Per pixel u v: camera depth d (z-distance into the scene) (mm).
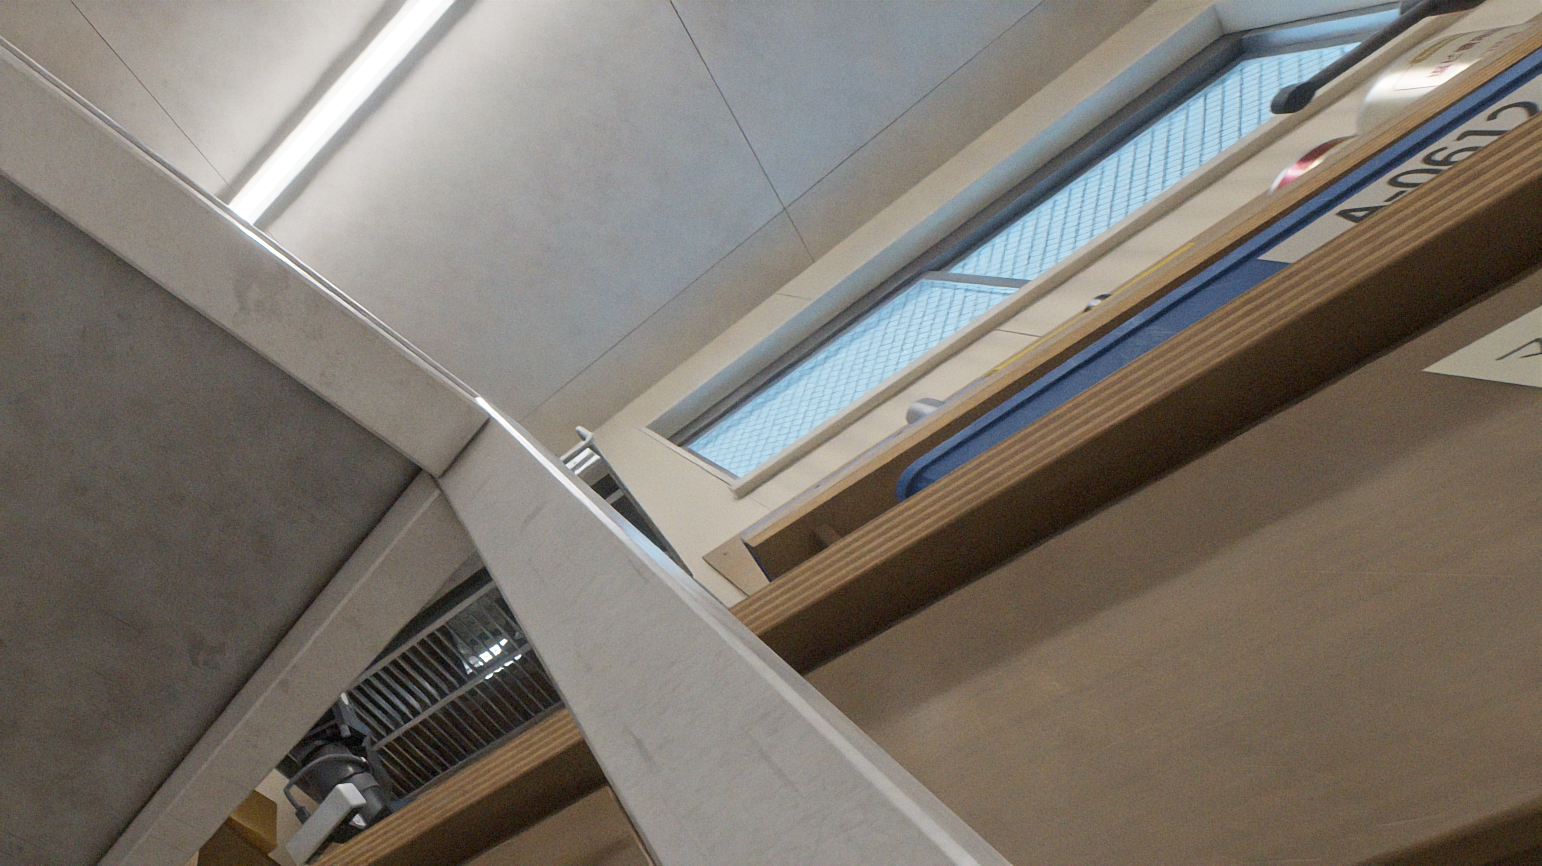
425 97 1572
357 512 298
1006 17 1468
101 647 337
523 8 1491
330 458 287
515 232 1695
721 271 1719
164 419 282
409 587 281
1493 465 189
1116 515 245
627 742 124
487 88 1560
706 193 1641
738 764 104
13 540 311
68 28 1536
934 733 241
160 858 364
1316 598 196
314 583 316
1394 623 183
